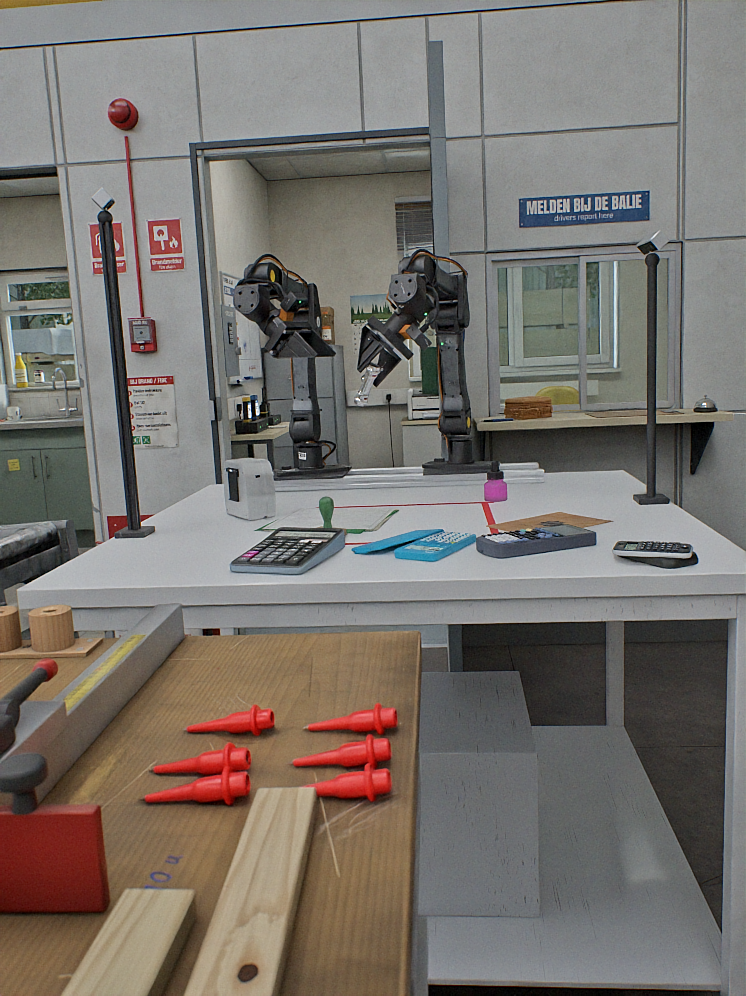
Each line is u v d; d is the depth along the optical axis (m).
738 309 3.269
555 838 1.732
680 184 3.210
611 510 1.646
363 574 1.248
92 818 0.502
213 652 0.974
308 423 2.086
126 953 0.452
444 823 1.478
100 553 1.480
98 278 3.417
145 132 3.311
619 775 1.974
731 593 1.166
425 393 5.869
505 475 2.033
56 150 3.345
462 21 3.167
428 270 1.762
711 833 2.123
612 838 1.722
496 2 3.149
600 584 1.180
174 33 3.243
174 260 3.380
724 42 3.119
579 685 3.096
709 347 3.300
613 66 3.158
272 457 4.206
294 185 5.907
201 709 0.814
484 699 1.674
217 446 3.485
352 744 0.684
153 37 3.268
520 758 1.446
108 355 3.466
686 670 3.190
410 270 1.723
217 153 3.307
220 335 3.481
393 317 1.744
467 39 3.176
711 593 1.168
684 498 3.403
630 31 3.134
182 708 0.818
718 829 2.139
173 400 3.474
